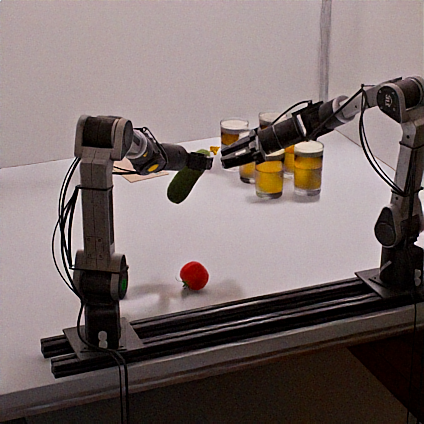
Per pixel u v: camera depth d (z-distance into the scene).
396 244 2.407
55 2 3.056
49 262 2.653
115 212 2.903
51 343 2.265
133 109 3.255
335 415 3.246
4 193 3.017
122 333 2.279
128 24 3.154
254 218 2.865
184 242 2.744
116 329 2.209
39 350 2.301
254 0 3.264
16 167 3.181
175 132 3.331
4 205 2.947
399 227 2.390
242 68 3.332
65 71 3.139
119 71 3.196
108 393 2.259
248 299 2.423
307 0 3.326
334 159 3.219
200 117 3.342
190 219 2.862
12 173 3.142
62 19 3.080
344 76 3.332
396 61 3.047
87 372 2.225
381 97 2.310
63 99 3.167
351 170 3.145
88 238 2.170
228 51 3.295
